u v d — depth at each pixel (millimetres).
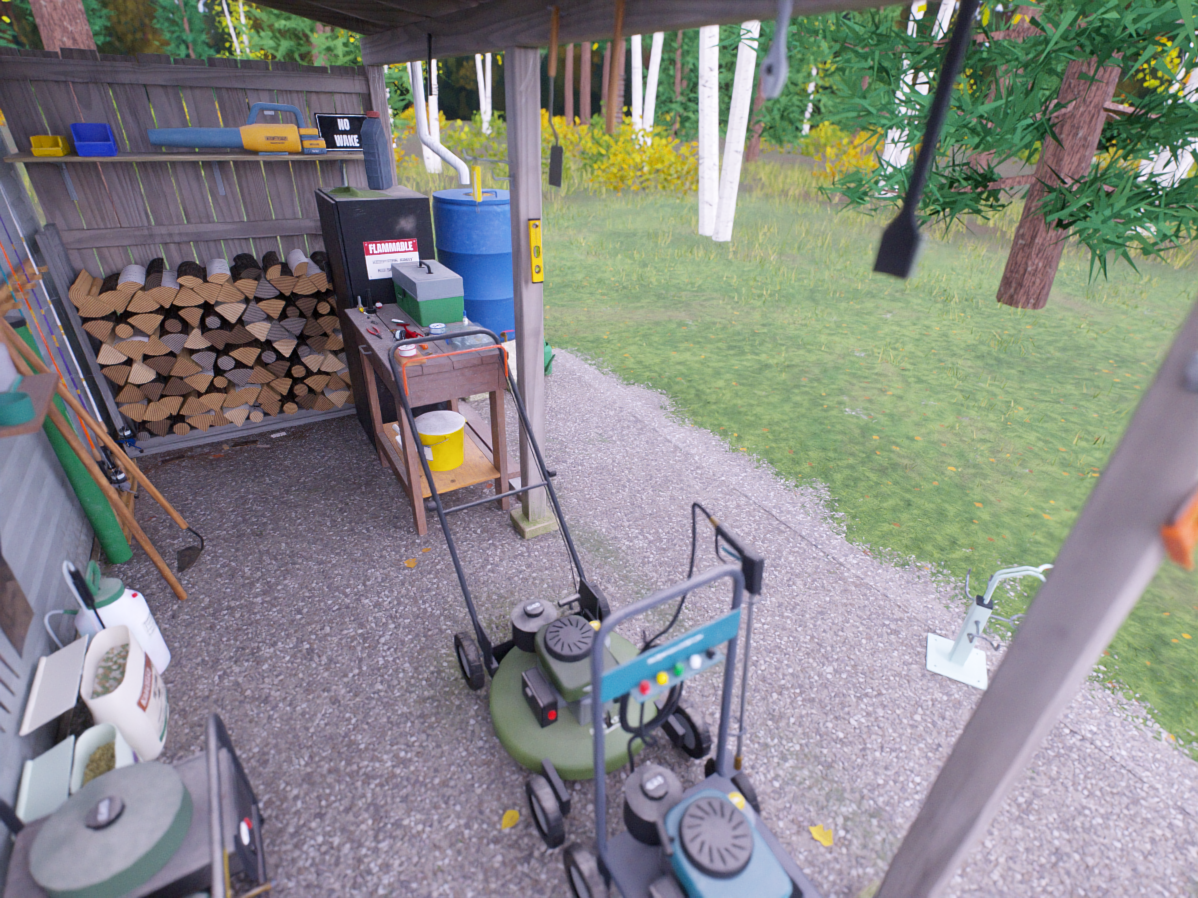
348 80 3368
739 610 1368
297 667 2136
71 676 1694
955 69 802
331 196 2877
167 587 2458
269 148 3128
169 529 2782
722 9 1155
